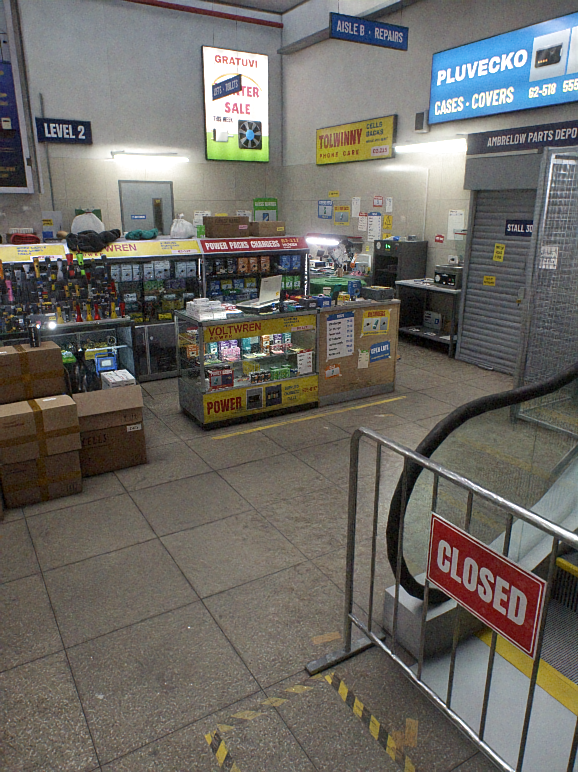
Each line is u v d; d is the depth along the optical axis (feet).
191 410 15.632
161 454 13.708
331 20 18.184
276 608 8.503
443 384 19.052
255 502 11.516
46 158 27.642
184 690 7.070
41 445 11.171
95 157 28.748
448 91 22.499
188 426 15.430
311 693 7.030
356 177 28.411
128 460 12.991
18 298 12.936
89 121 28.012
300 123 31.824
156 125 29.855
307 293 21.686
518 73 19.808
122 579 9.153
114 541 10.180
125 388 12.491
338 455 13.670
